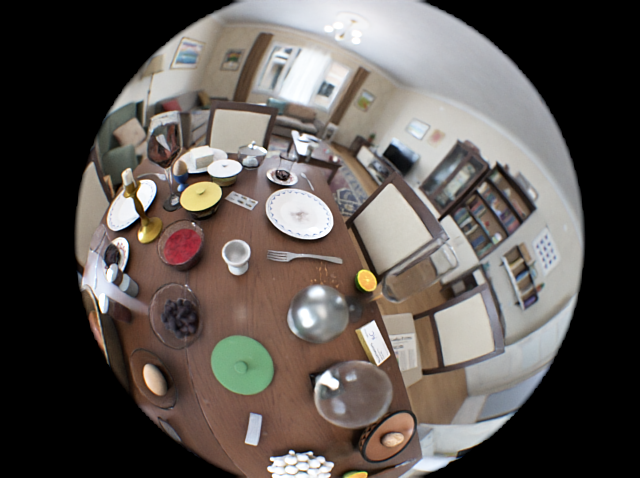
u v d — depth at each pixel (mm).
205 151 350
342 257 406
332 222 445
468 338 420
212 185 290
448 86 1194
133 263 128
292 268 322
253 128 629
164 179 263
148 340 84
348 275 377
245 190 396
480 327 393
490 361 779
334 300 199
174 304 141
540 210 620
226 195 353
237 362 152
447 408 625
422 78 1533
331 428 128
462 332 463
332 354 239
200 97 1409
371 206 710
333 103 3044
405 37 558
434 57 684
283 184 460
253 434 69
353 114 3396
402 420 134
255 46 1104
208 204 257
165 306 121
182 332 126
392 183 632
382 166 3049
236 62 1331
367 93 2860
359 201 2315
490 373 660
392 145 2946
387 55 1329
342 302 191
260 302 248
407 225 551
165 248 177
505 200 1153
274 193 413
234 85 1847
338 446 94
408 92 2471
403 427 119
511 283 1077
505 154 1034
